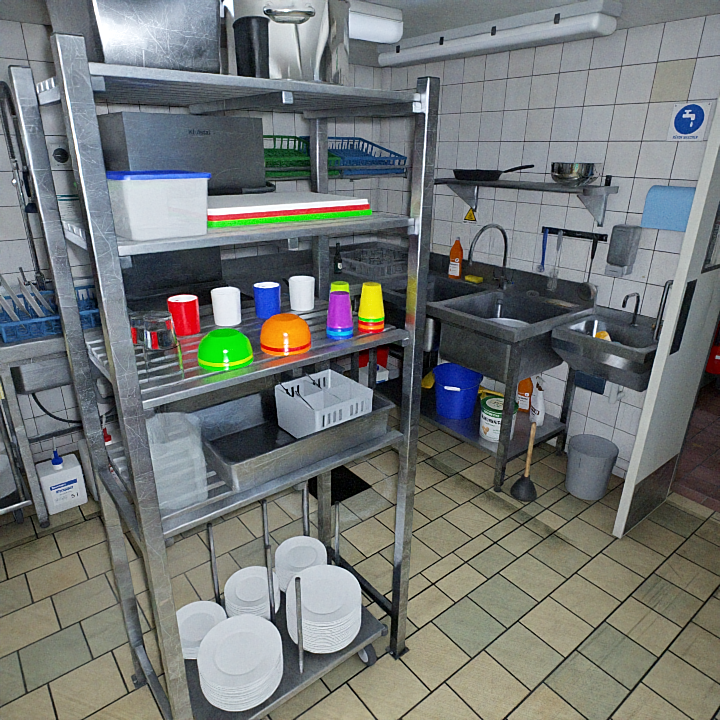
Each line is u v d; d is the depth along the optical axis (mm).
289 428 1538
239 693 1501
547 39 2131
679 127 2326
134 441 1021
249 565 2291
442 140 3372
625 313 2687
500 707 1718
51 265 1239
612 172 2596
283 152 3296
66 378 2424
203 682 1536
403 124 3602
